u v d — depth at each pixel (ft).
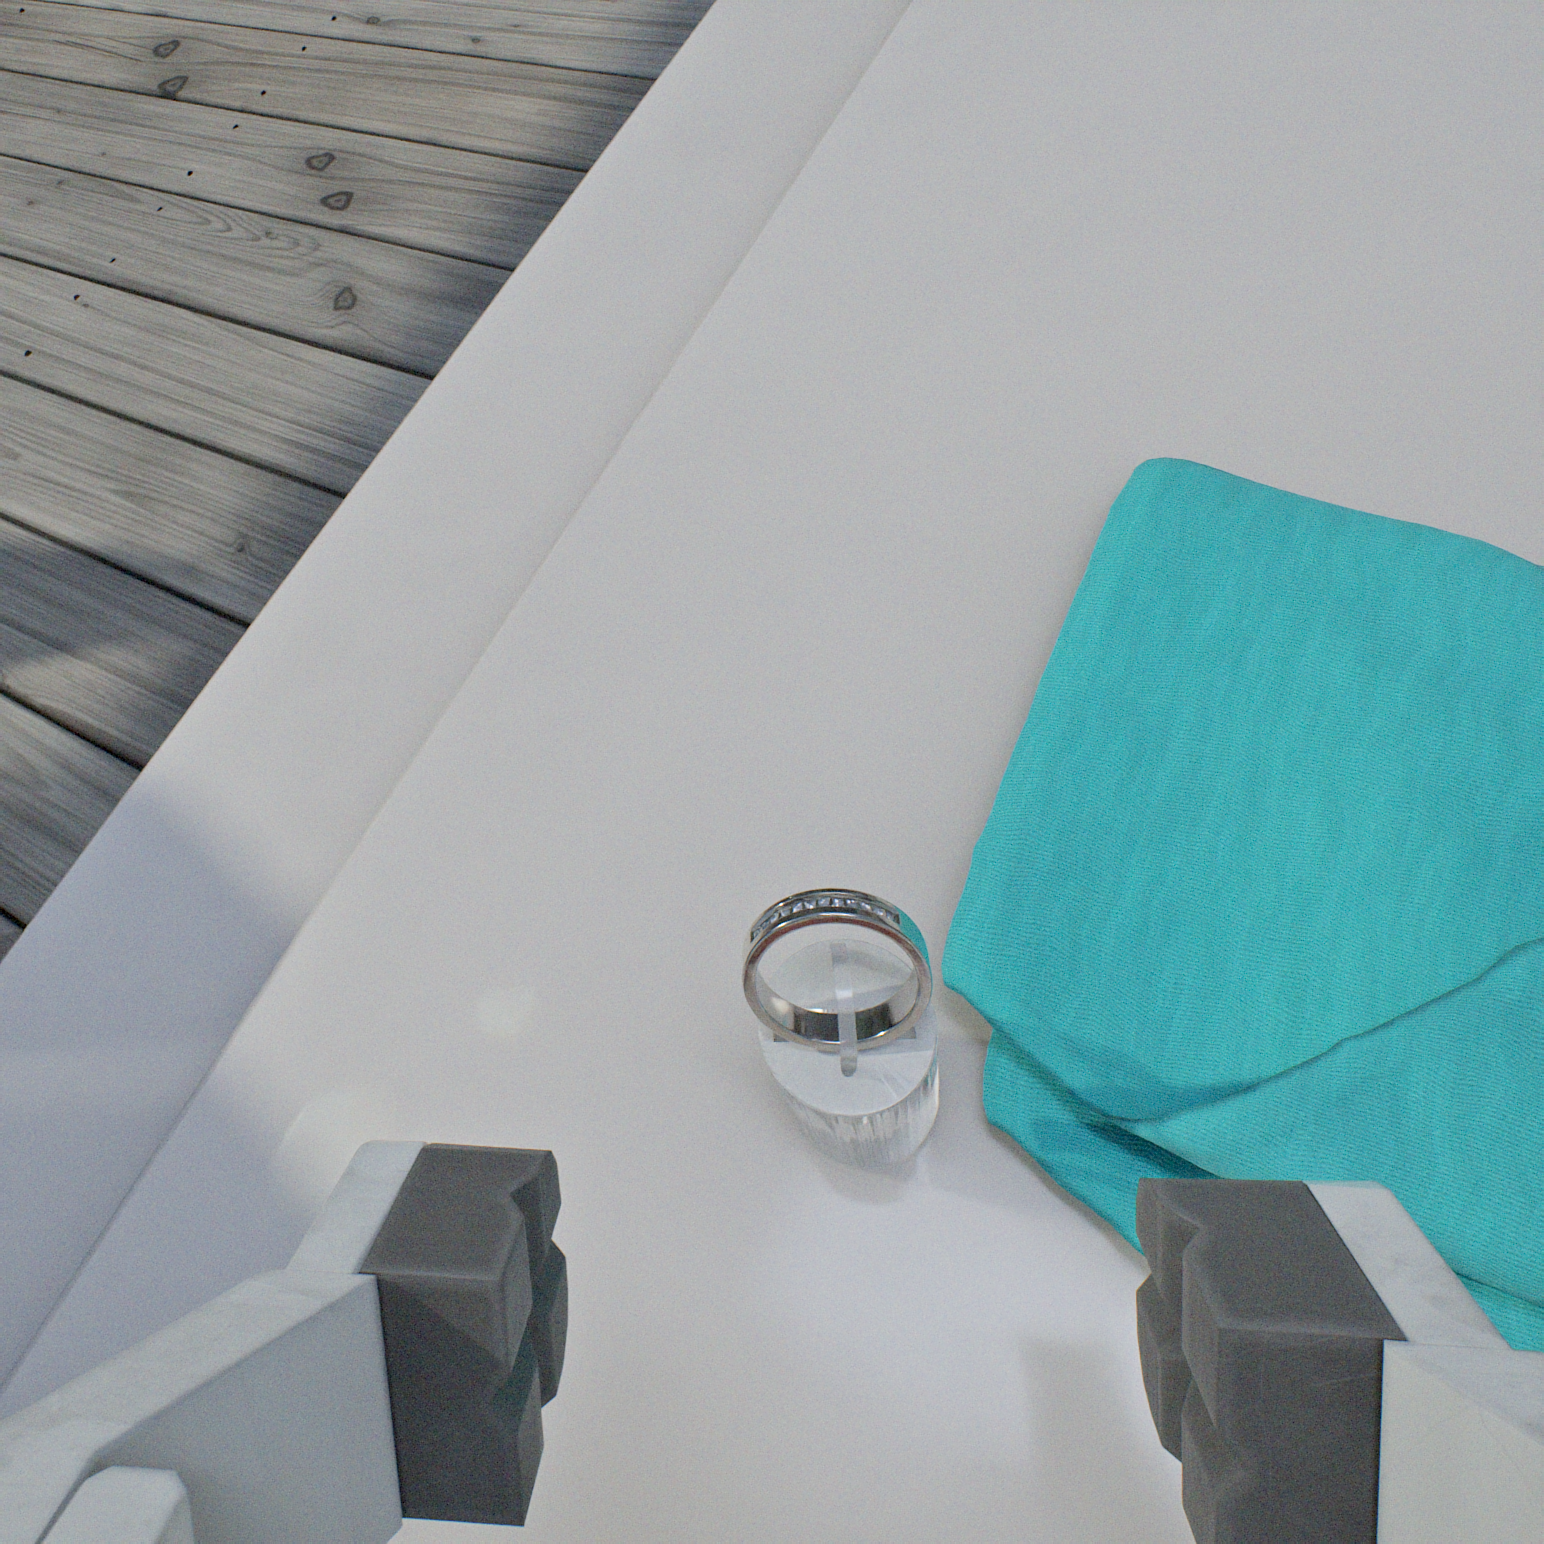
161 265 4.425
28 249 4.707
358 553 0.858
